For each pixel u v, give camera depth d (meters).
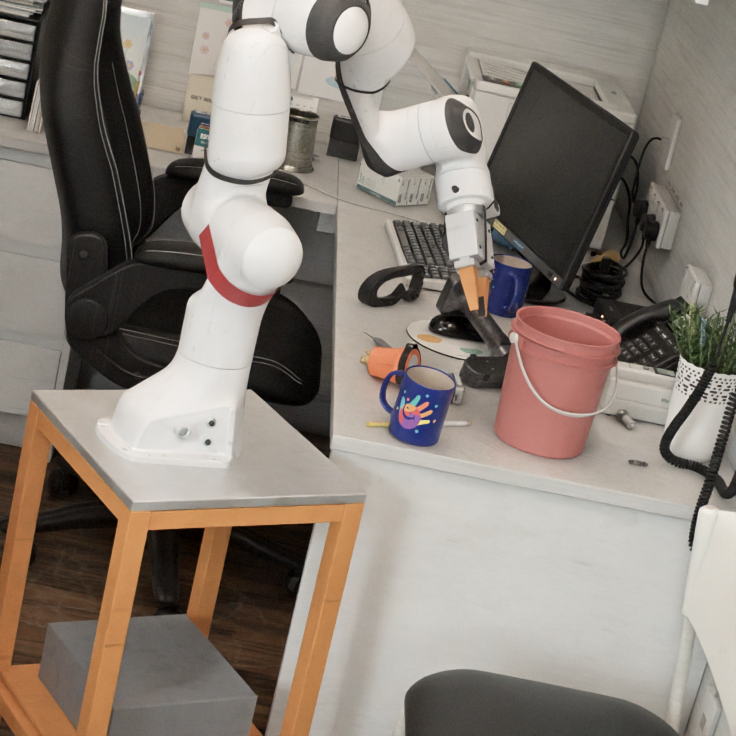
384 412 3.296
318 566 3.253
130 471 2.935
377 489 3.210
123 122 4.119
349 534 3.063
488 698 2.981
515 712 2.951
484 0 4.770
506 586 3.270
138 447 2.986
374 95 4.839
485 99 4.378
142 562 4.245
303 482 3.035
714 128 4.056
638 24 4.795
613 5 4.779
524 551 3.250
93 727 2.965
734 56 4.009
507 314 3.907
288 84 2.880
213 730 3.163
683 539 3.247
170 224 4.880
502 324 3.865
